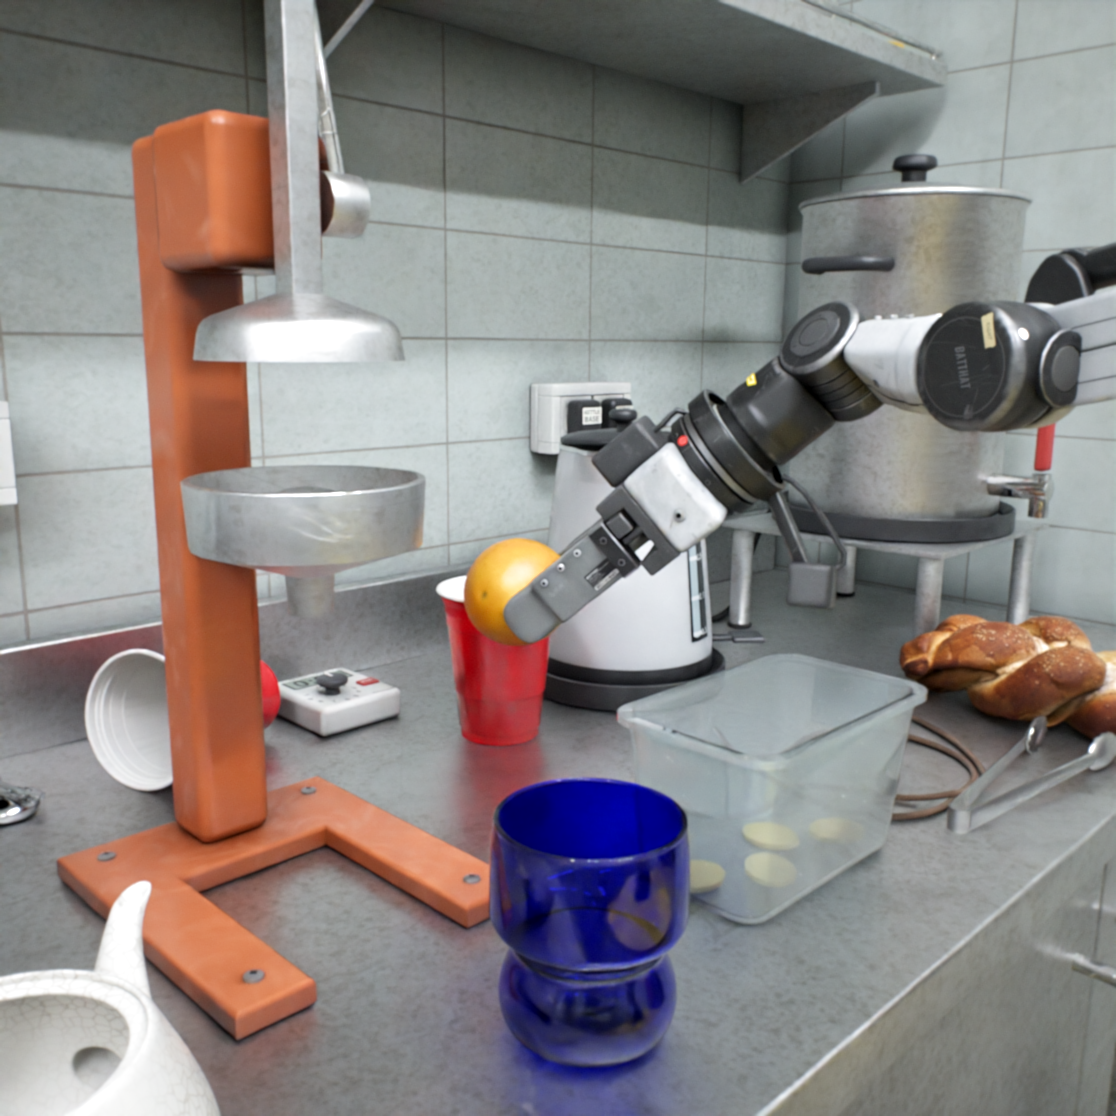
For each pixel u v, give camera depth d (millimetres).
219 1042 462
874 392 541
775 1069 448
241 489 553
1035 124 1157
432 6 917
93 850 605
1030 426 482
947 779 749
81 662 801
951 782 744
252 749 618
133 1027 345
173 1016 480
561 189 1099
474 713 800
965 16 1194
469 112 1003
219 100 833
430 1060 452
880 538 1018
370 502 478
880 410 1013
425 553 1044
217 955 503
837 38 1024
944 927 559
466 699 802
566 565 581
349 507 472
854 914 571
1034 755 795
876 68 1110
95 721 738
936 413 480
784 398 554
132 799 706
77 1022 387
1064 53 1127
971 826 667
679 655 893
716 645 1078
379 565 1007
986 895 592
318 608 522
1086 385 456
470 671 791
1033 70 1151
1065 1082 741
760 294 1368
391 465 1000
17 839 648
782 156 1260
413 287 987
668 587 883
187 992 492
